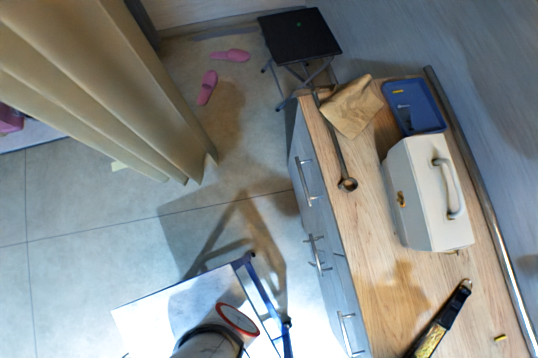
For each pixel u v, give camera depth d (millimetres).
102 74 492
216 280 723
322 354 1256
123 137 730
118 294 1310
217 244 1381
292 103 1571
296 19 1165
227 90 1588
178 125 980
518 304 556
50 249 1355
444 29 633
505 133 548
